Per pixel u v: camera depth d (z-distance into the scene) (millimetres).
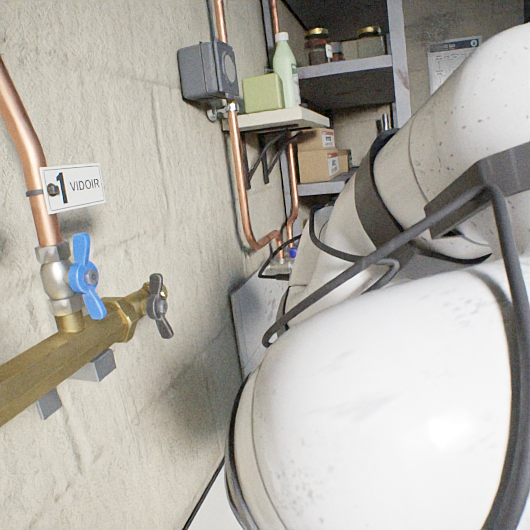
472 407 81
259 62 981
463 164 144
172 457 550
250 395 120
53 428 359
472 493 78
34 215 256
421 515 78
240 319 785
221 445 700
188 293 620
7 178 320
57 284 264
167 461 537
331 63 995
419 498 78
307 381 94
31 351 245
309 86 1158
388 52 1714
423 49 1711
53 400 348
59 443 364
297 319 295
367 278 226
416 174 171
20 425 324
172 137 585
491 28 1609
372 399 84
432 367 86
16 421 321
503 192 123
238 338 777
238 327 774
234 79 619
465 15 1624
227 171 778
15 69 325
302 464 88
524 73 122
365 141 1907
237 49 841
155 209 541
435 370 85
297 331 113
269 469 99
